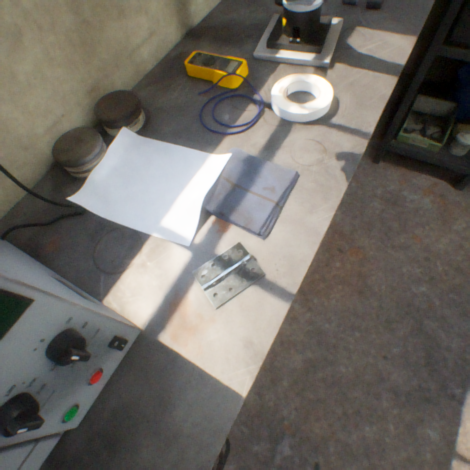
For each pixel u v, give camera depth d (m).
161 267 0.490
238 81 0.676
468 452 1.019
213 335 0.430
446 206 1.472
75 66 0.595
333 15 0.786
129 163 0.608
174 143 0.622
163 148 0.618
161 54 0.783
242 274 0.466
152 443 0.375
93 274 0.498
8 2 0.459
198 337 0.431
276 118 0.625
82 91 0.630
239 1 0.872
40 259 0.523
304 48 0.688
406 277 1.328
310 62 0.687
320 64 0.683
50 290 0.260
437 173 1.568
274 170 0.552
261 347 0.416
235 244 0.491
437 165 1.592
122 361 0.427
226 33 0.799
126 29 0.661
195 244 0.504
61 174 0.615
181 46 0.792
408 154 1.489
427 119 1.539
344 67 0.681
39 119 0.575
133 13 0.660
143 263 0.497
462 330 1.202
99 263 0.506
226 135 0.617
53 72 0.562
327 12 0.796
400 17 0.750
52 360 0.266
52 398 0.306
